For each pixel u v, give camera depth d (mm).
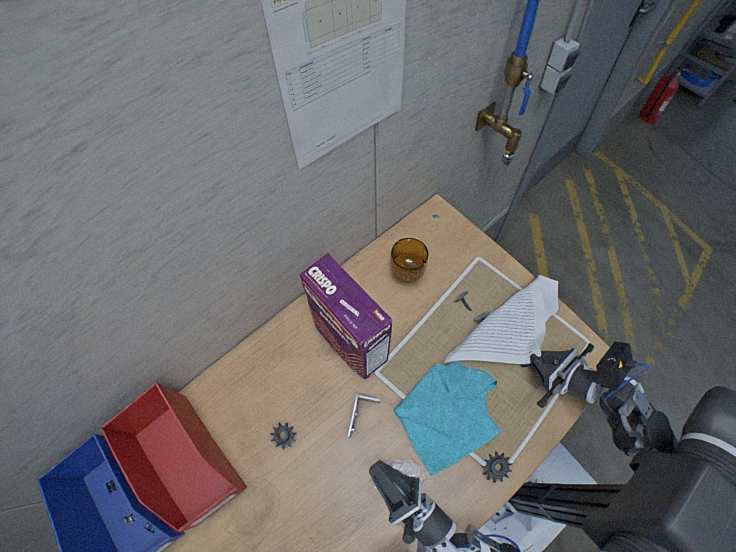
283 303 824
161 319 570
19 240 309
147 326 555
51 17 221
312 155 562
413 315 821
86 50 250
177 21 289
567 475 984
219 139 428
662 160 2231
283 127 487
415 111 664
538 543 896
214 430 710
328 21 403
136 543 588
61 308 403
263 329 810
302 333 805
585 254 1876
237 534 615
